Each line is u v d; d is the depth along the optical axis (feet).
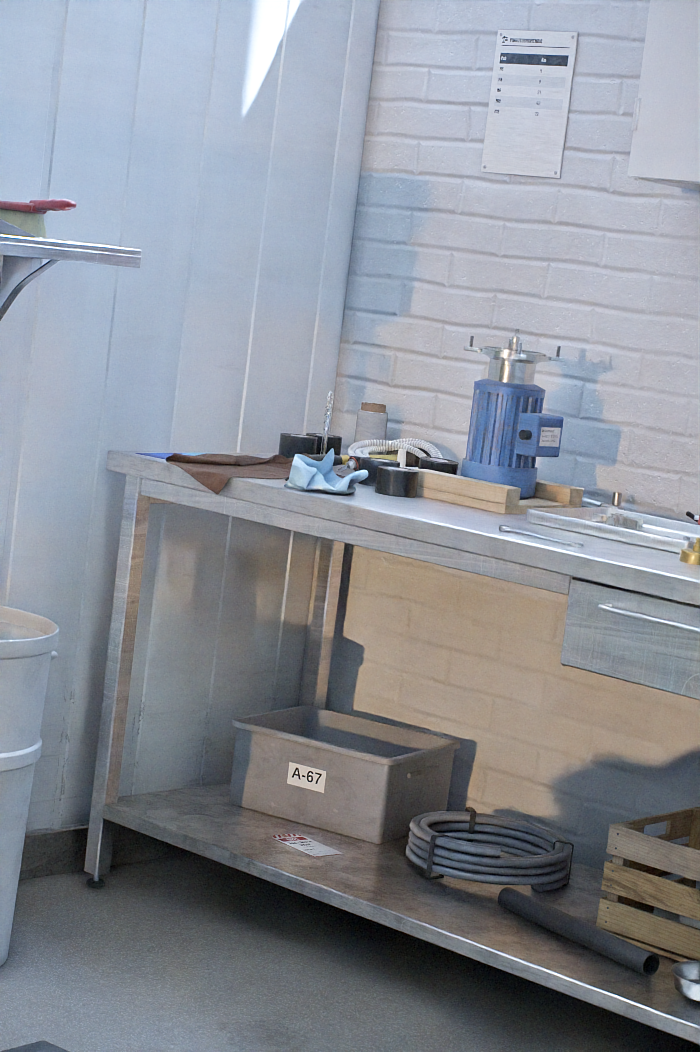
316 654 16.857
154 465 14.970
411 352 16.559
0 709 13.206
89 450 15.384
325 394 16.985
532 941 13.512
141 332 15.548
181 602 16.255
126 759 16.119
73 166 14.874
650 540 13.357
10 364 14.769
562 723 15.689
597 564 12.607
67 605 15.473
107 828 15.547
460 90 16.230
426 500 14.515
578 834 15.608
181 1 15.313
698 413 14.926
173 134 15.459
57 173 14.787
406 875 14.616
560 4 15.635
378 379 16.774
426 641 16.494
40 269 14.239
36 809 15.578
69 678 15.615
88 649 15.680
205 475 14.624
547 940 13.568
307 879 14.254
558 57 15.634
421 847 14.674
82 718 15.747
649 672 12.488
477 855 14.491
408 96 16.553
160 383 15.754
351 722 16.410
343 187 16.754
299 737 15.520
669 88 14.087
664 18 14.106
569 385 15.619
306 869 14.478
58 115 14.714
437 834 14.607
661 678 12.436
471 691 16.220
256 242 16.218
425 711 16.507
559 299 15.668
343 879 14.351
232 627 16.677
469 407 16.205
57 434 15.156
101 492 15.526
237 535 16.555
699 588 12.165
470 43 16.164
